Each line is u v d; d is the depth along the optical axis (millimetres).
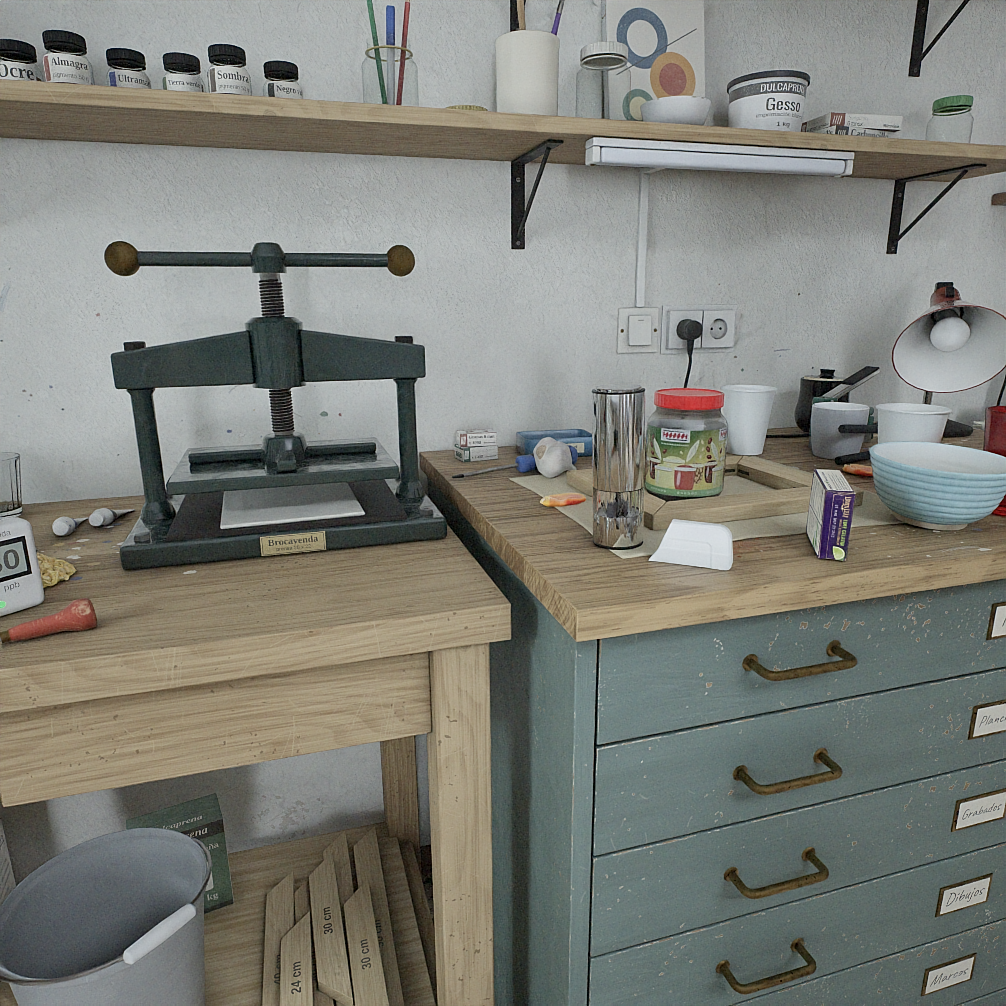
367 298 1199
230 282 1134
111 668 632
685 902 780
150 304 1110
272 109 900
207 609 723
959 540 783
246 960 1125
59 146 1027
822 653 747
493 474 1106
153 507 924
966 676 821
